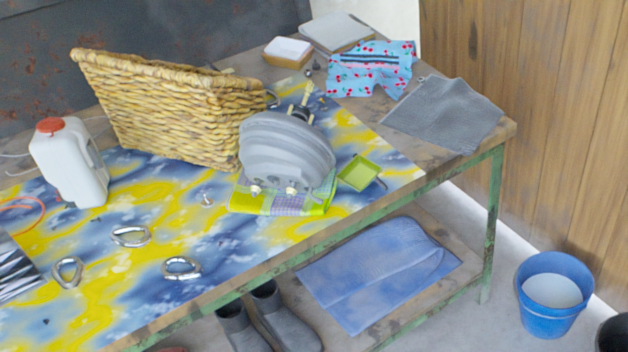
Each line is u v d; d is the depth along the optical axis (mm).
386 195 1418
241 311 1724
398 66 1719
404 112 1618
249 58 1763
